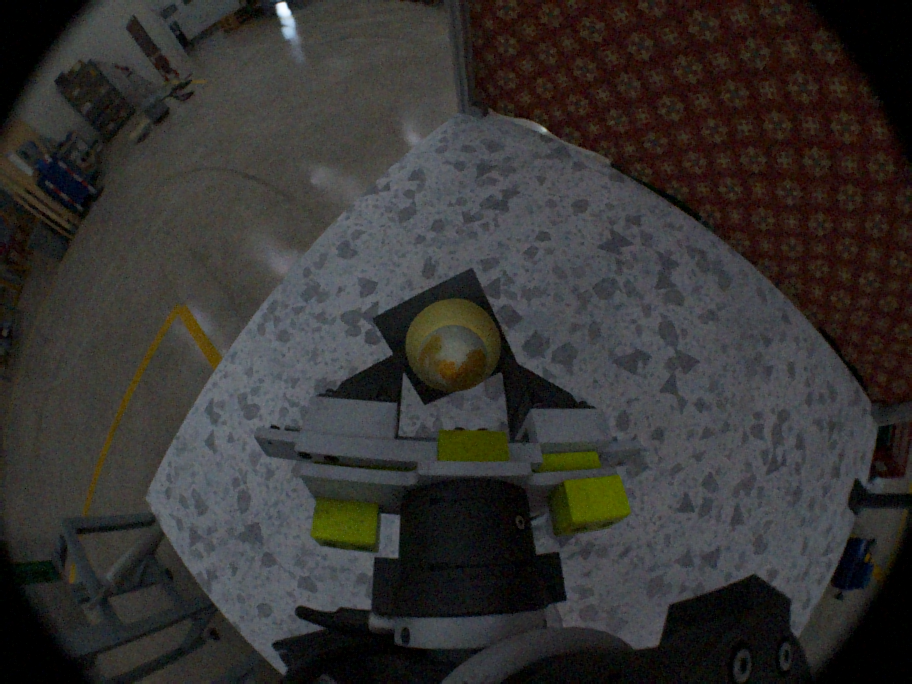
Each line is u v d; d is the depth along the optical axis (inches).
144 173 84.98
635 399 14.89
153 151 90.65
